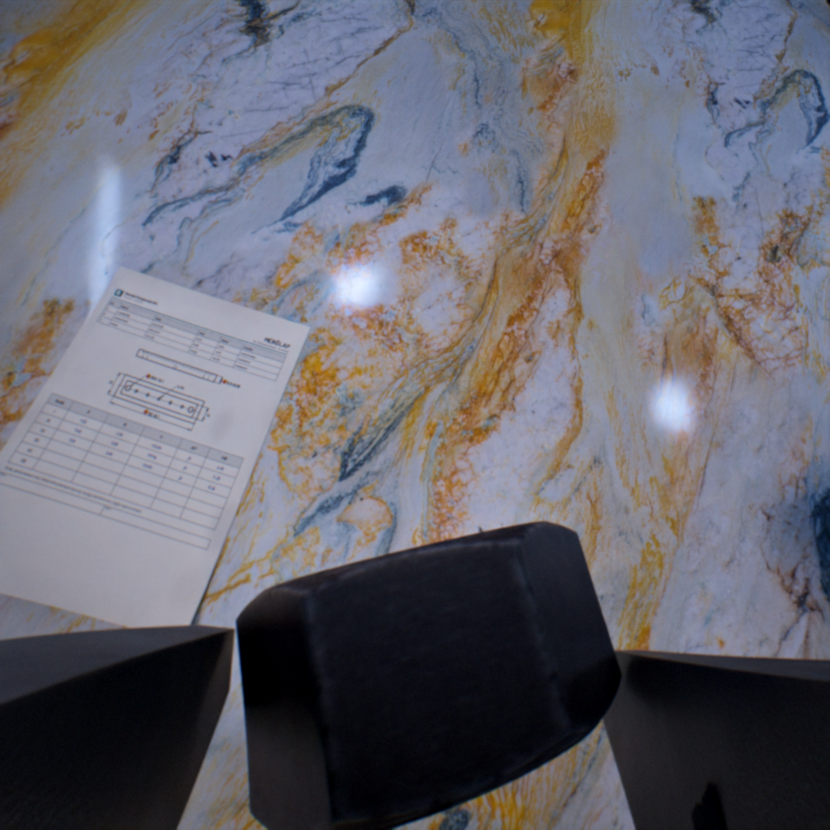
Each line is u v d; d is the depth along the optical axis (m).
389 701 0.064
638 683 0.083
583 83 0.579
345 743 0.061
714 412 0.400
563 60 0.594
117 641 0.054
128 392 0.316
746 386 0.418
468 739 0.064
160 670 0.052
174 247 0.381
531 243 0.453
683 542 0.341
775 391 0.420
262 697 0.072
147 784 0.052
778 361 0.437
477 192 0.471
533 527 0.085
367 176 0.456
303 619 0.068
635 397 0.395
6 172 0.378
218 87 0.474
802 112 0.632
